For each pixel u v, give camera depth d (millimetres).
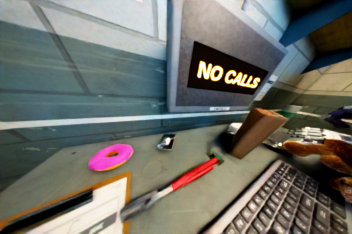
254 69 263
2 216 130
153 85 259
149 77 242
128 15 163
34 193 158
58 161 223
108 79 210
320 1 249
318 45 440
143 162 244
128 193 170
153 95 279
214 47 178
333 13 236
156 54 216
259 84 323
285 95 718
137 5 160
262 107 687
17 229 115
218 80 235
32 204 144
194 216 149
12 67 150
